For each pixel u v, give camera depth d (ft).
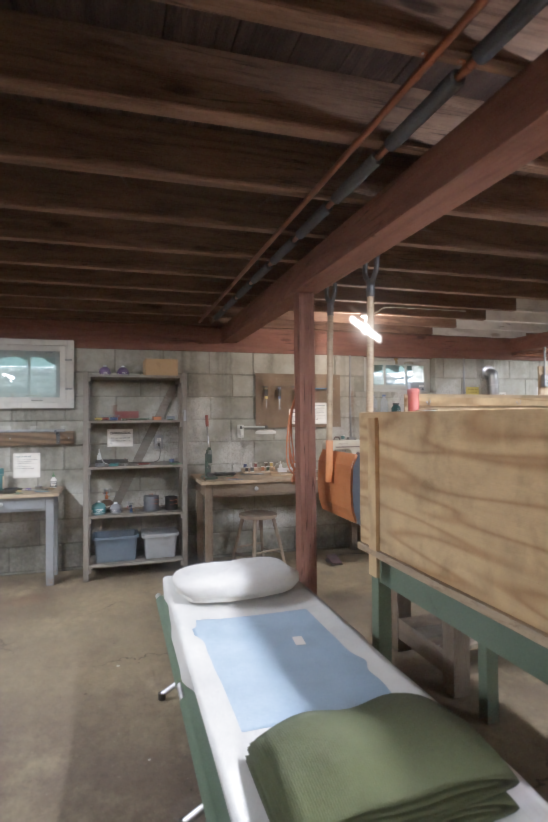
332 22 3.657
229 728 4.304
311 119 5.030
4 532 14.062
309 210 7.859
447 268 10.071
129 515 13.781
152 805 5.673
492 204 7.201
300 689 4.933
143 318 14.913
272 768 3.472
